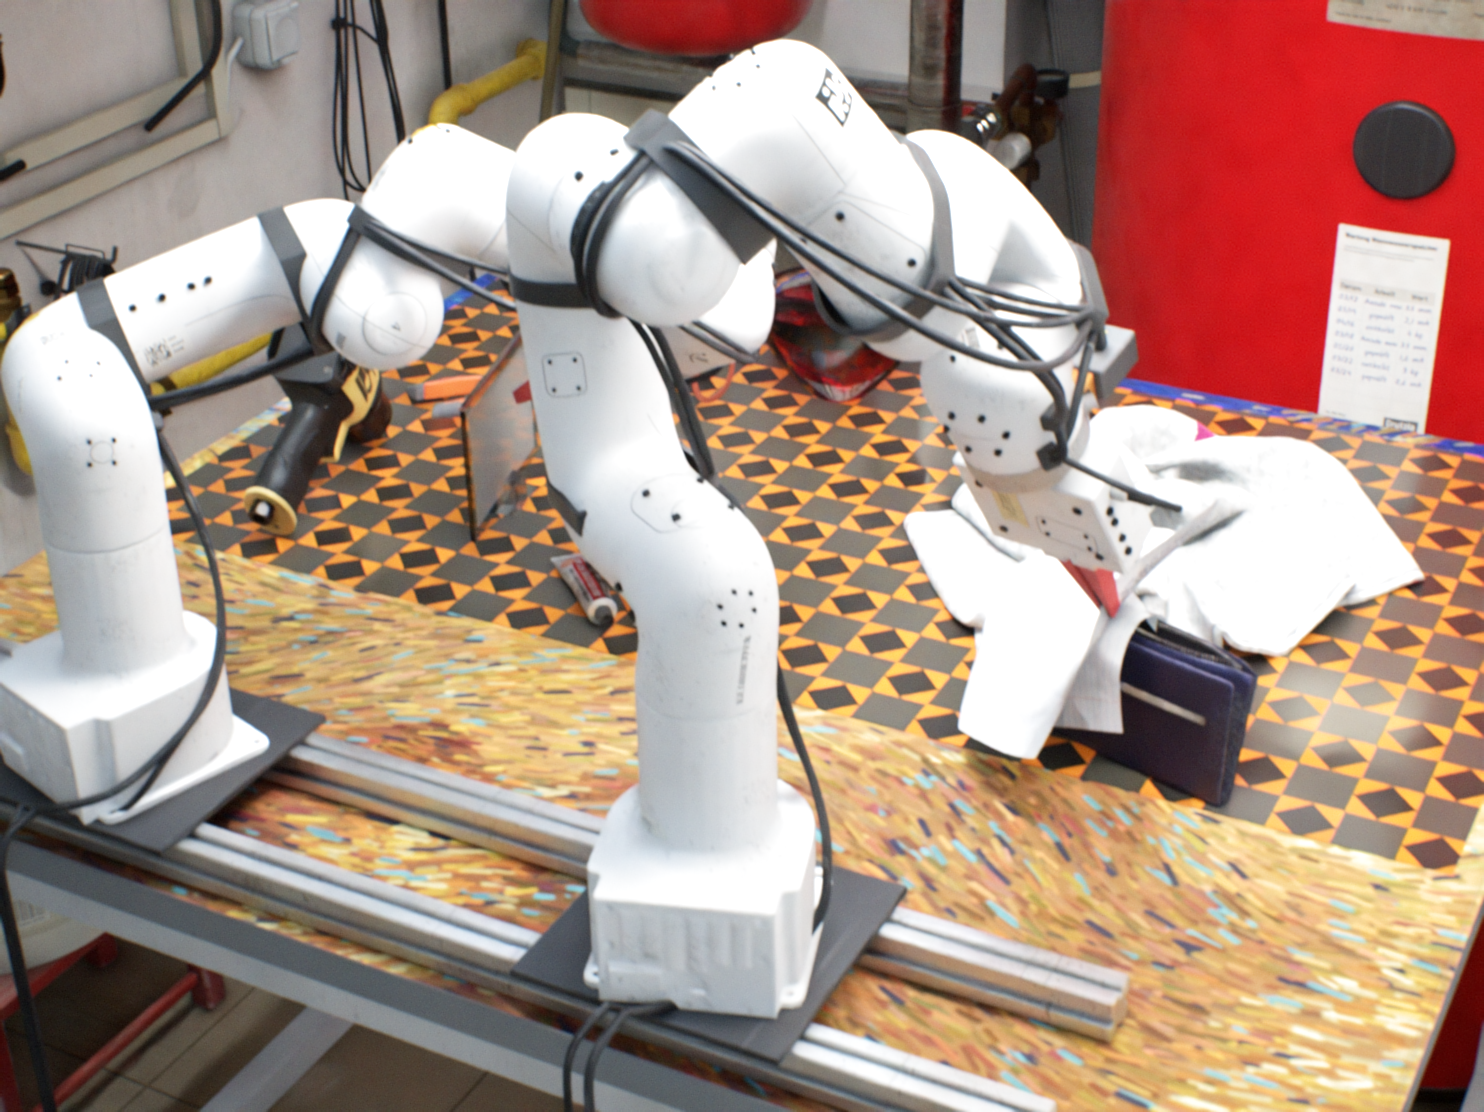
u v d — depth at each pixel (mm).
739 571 1224
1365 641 1720
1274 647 1705
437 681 1699
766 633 1254
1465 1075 2493
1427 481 1948
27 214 2549
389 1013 1439
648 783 1303
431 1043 1433
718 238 1129
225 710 1542
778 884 1292
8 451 2628
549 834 1478
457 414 2066
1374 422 2156
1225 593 1755
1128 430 1923
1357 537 1821
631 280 1122
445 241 1458
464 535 1896
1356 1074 1306
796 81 1125
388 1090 2580
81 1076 2525
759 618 1242
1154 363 2326
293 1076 2317
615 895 1286
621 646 1735
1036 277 1283
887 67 3231
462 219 1451
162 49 2711
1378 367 2130
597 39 3442
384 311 1453
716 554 1221
